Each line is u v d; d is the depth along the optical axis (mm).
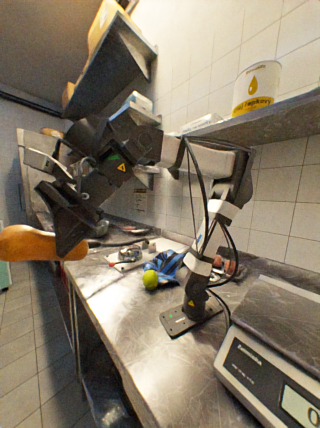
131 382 256
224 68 741
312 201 557
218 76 765
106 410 644
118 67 1162
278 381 222
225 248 787
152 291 491
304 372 227
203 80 826
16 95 2618
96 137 235
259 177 674
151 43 1097
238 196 323
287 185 605
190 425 207
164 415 216
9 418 732
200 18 811
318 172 539
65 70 2175
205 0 783
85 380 744
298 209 587
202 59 819
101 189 254
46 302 1498
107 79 1290
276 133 536
